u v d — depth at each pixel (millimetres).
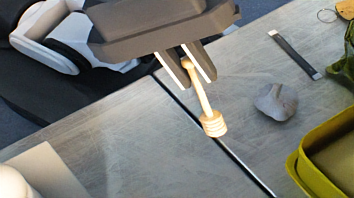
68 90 1762
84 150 912
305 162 795
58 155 898
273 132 923
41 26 1722
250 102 950
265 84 965
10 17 1694
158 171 894
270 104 904
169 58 571
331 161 828
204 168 895
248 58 990
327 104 946
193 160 902
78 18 1672
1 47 1818
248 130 926
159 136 922
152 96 957
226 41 1007
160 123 933
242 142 916
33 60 1814
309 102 948
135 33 543
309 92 957
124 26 538
